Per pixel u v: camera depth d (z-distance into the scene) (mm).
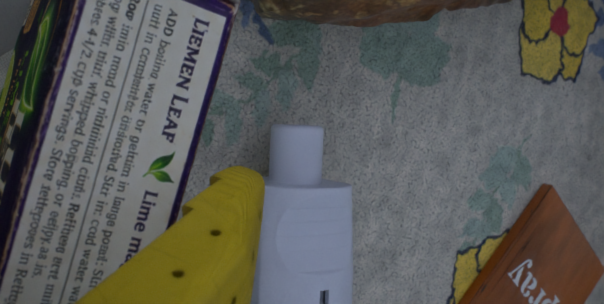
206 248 89
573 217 284
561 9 263
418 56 228
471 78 242
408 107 228
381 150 225
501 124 253
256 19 194
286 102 203
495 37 246
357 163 220
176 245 89
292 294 171
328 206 176
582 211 287
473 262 255
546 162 269
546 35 260
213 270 86
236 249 90
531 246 263
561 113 270
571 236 275
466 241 251
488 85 247
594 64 278
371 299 231
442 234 244
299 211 172
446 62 235
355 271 225
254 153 199
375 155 223
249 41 194
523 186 264
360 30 214
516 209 264
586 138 282
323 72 209
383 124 224
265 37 196
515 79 254
